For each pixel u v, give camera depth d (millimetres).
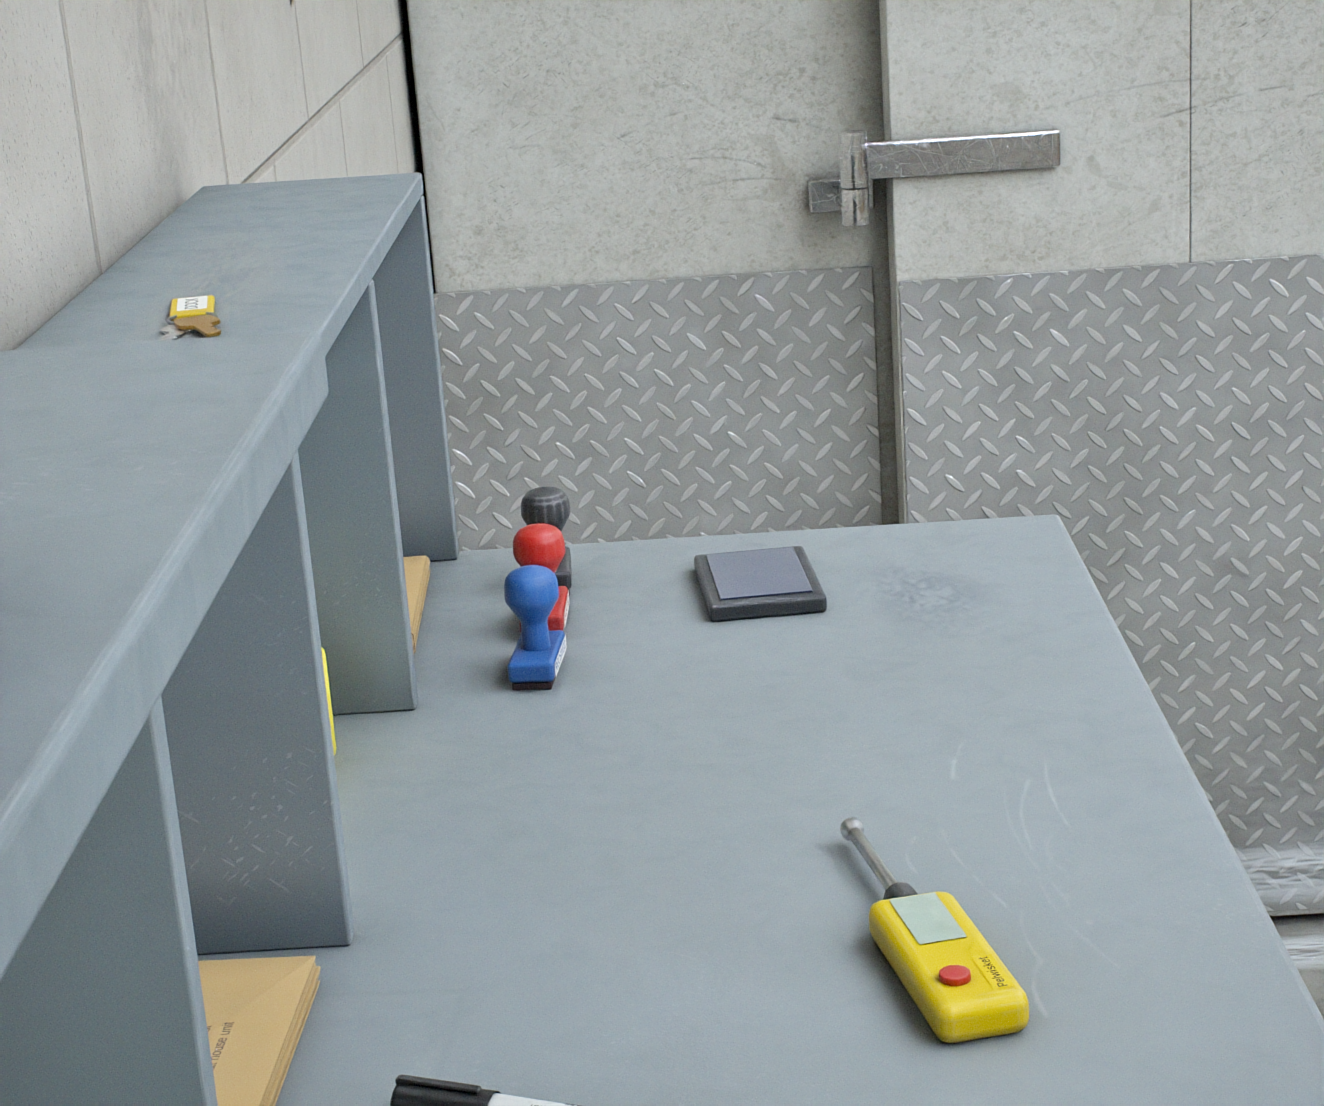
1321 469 2951
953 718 1351
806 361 3018
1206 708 3049
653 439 3050
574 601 1588
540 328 3006
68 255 1317
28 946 798
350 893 1187
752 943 1108
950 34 2793
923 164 2828
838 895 1149
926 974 1029
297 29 2137
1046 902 1128
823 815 1238
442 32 2898
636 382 3027
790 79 2914
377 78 2660
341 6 2418
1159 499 2964
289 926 1128
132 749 776
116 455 545
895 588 1570
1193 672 3034
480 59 2908
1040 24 2789
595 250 2979
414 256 1622
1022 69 2805
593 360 3019
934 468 2952
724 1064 1006
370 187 1568
